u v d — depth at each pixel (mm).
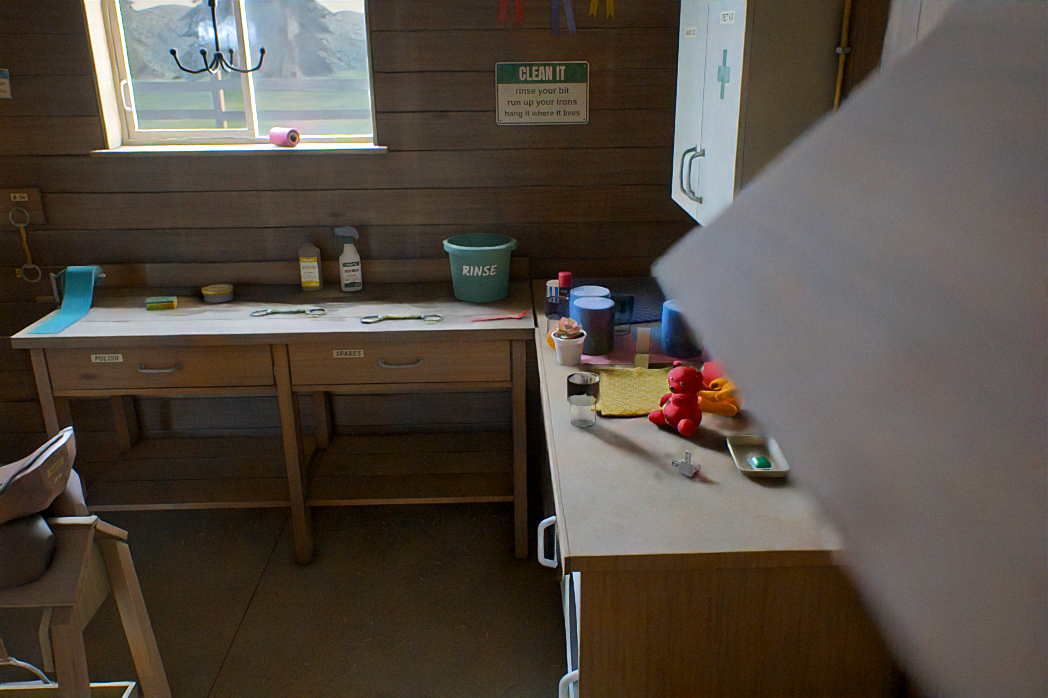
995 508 135
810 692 1662
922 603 132
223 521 3344
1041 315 160
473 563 3060
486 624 2739
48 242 3217
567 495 1737
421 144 3140
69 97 3045
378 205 3208
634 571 1557
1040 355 152
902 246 214
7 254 3227
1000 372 156
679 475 1812
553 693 2447
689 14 2409
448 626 2731
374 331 2743
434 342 2798
